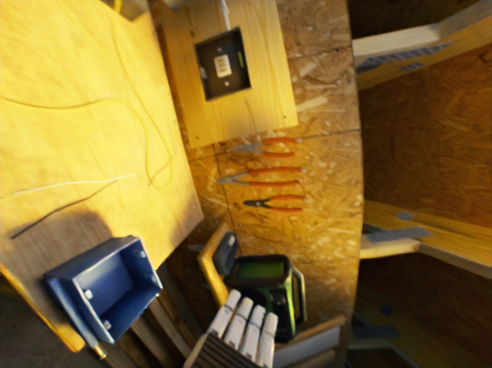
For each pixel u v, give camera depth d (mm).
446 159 471
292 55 350
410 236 478
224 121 424
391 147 632
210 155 475
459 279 506
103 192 232
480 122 375
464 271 488
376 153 704
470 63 357
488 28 253
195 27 354
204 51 351
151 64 359
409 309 713
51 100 171
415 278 661
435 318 606
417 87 483
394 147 621
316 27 319
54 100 174
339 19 305
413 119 526
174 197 412
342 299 560
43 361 463
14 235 131
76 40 199
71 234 182
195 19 348
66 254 173
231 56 345
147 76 345
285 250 531
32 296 136
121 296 228
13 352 405
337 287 545
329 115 380
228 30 317
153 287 242
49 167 167
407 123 549
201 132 445
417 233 481
